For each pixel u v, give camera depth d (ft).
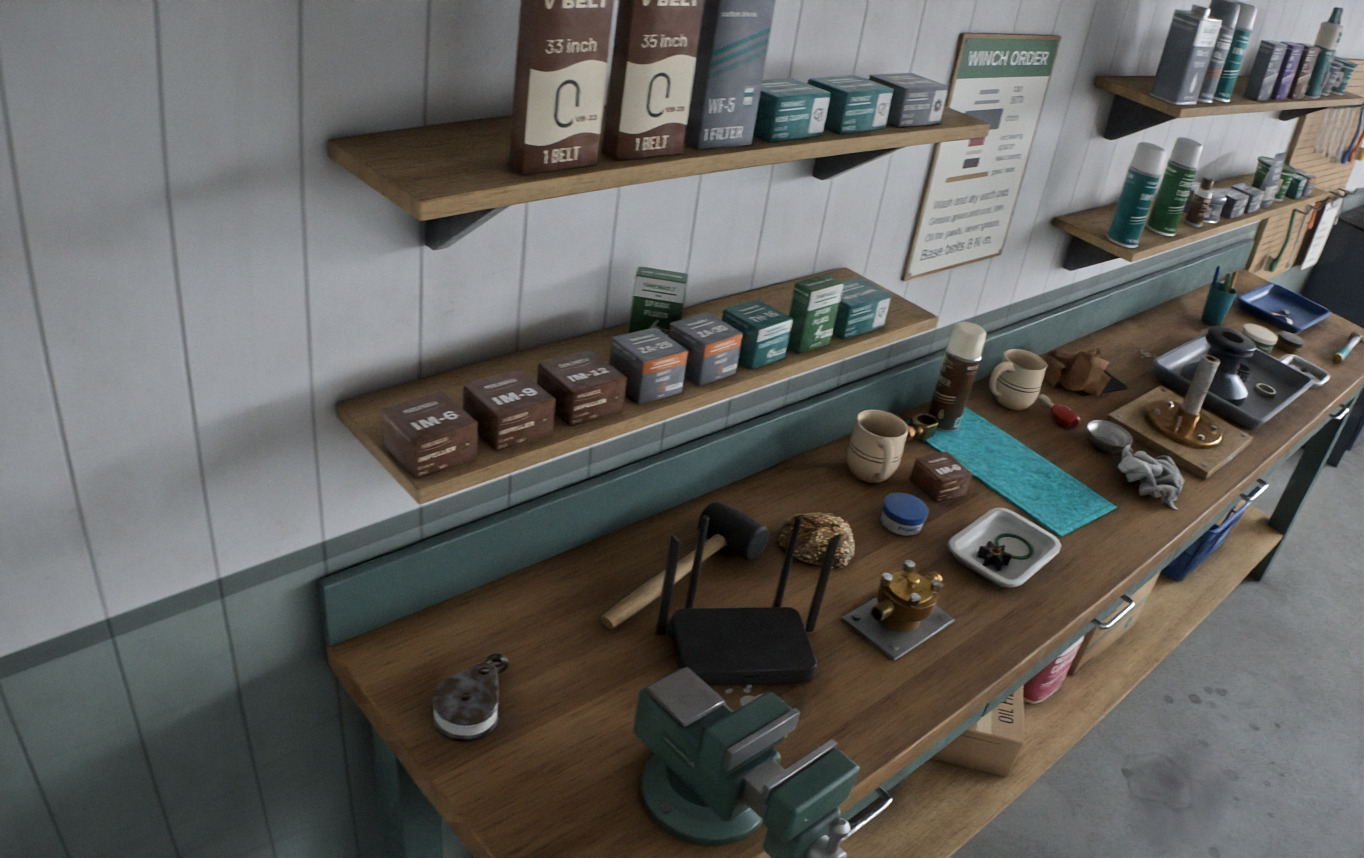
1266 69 6.644
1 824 3.536
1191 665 9.319
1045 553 5.401
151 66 2.673
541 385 3.851
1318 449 9.708
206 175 2.958
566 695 4.182
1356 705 9.080
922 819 6.696
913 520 5.336
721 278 4.817
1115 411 6.798
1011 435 6.443
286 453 3.681
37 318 2.802
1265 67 6.645
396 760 4.413
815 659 4.419
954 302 6.405
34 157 2.572
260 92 2.940
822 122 3.831
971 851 7.294
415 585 4.361
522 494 4.653
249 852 4.590
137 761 3.871
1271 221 10.107
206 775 4.170
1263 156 8.451
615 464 4.986
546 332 4.257
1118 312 8.184
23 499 3.037
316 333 3.519
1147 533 5.731
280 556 3.893
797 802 3.233
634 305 4.288
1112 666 8.198
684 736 3.643
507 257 3.923
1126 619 8.320
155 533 3.452
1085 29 5.862
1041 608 5.046
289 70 2.966
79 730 3.603
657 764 3.867
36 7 2.379
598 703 4.170
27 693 3.369
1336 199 10.916
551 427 3.688
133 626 3.566
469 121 3.459
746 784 3.514
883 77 4.164
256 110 2.962
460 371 3.993
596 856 3.560
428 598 4.455
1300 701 9.049
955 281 6.284
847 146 3.910
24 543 3.108
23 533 3.090
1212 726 8.654
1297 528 11.633
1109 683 8.022
